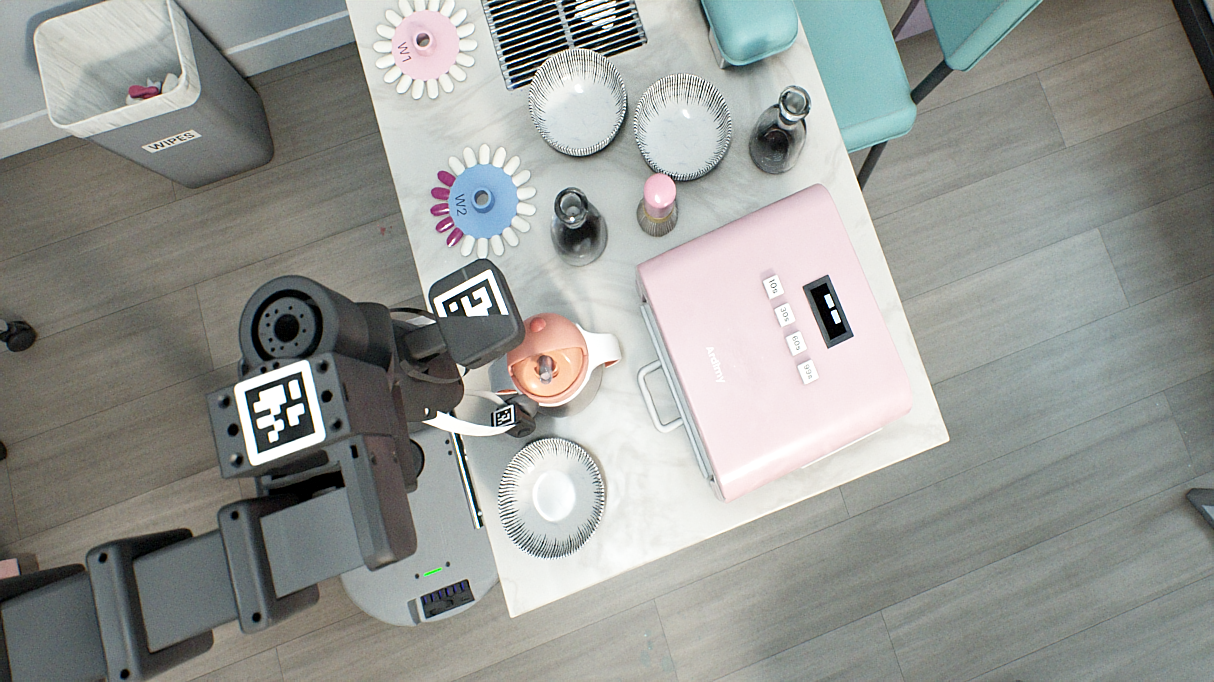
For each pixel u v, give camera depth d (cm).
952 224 157.2
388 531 27.9
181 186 152.3
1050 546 148.1
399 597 126.9
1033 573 147.2
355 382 29.0
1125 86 163.4
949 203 157.9
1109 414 152.5
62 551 141.0
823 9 112.1
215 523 142.8
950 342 153.4
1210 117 163.0
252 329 29.9
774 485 72.6
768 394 63.0
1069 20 165.2
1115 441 151.7
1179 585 147.9
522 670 141.0
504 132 76.8
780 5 72.0
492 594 142.8
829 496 147.9
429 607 131.6
